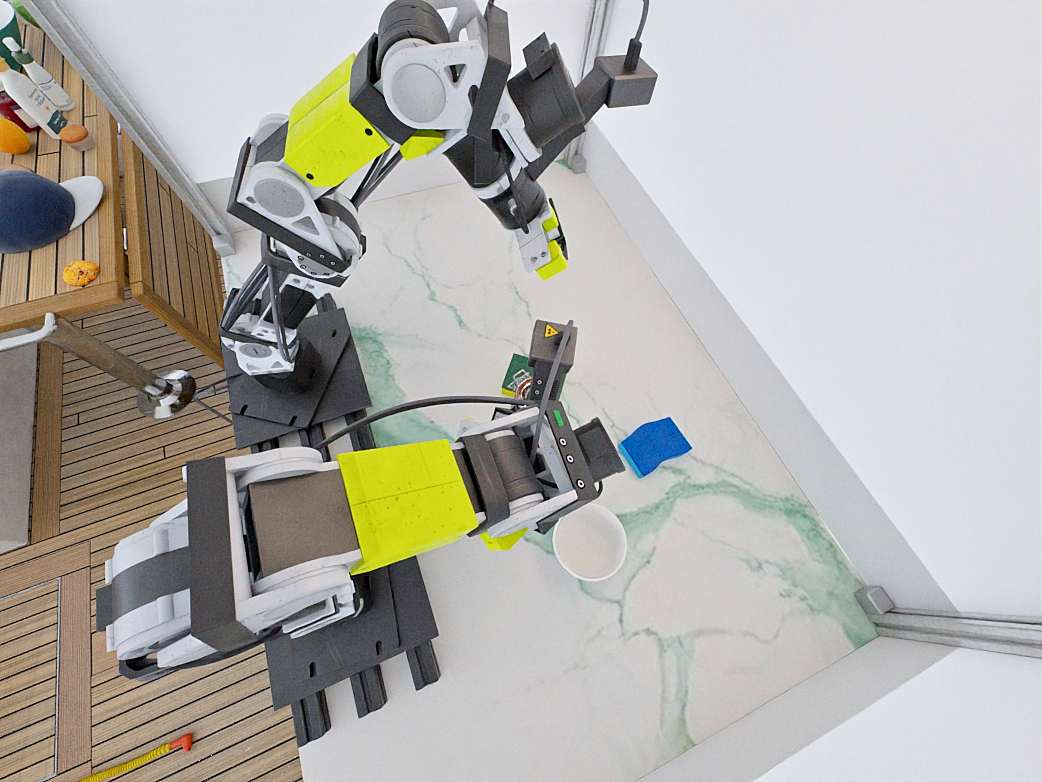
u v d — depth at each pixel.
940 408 0.444
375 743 0.497
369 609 0.515
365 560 0.218
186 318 1.049
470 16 0.302
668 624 0.570
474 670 0.534
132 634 0.196
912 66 0.376
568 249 0.849
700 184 0.649
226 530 0.189
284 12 0.571
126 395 1.540
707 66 0.570
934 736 0.374
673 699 0.533
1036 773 0.303
